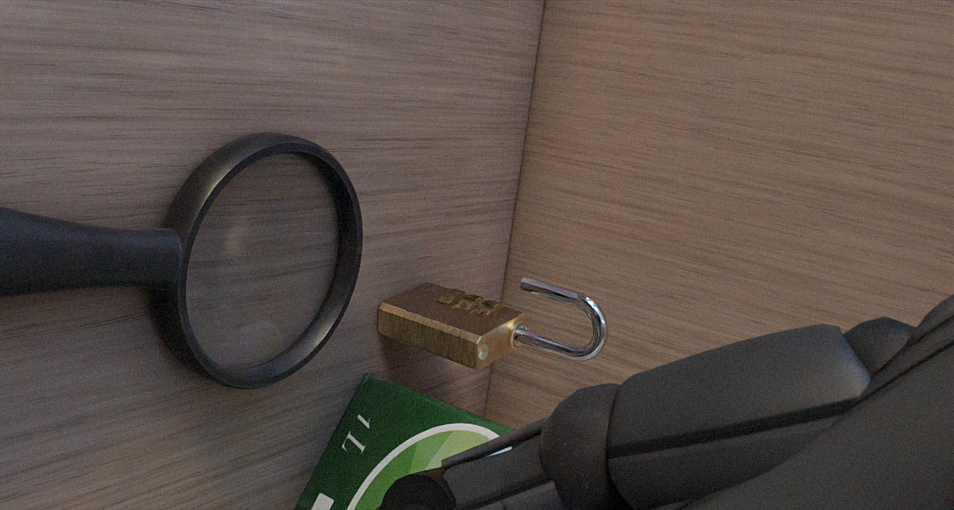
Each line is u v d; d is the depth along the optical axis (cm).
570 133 35.3
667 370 11.3
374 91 28.2
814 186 30.1
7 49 18.1
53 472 21.5
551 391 37.1
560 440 11.7
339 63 26.6
